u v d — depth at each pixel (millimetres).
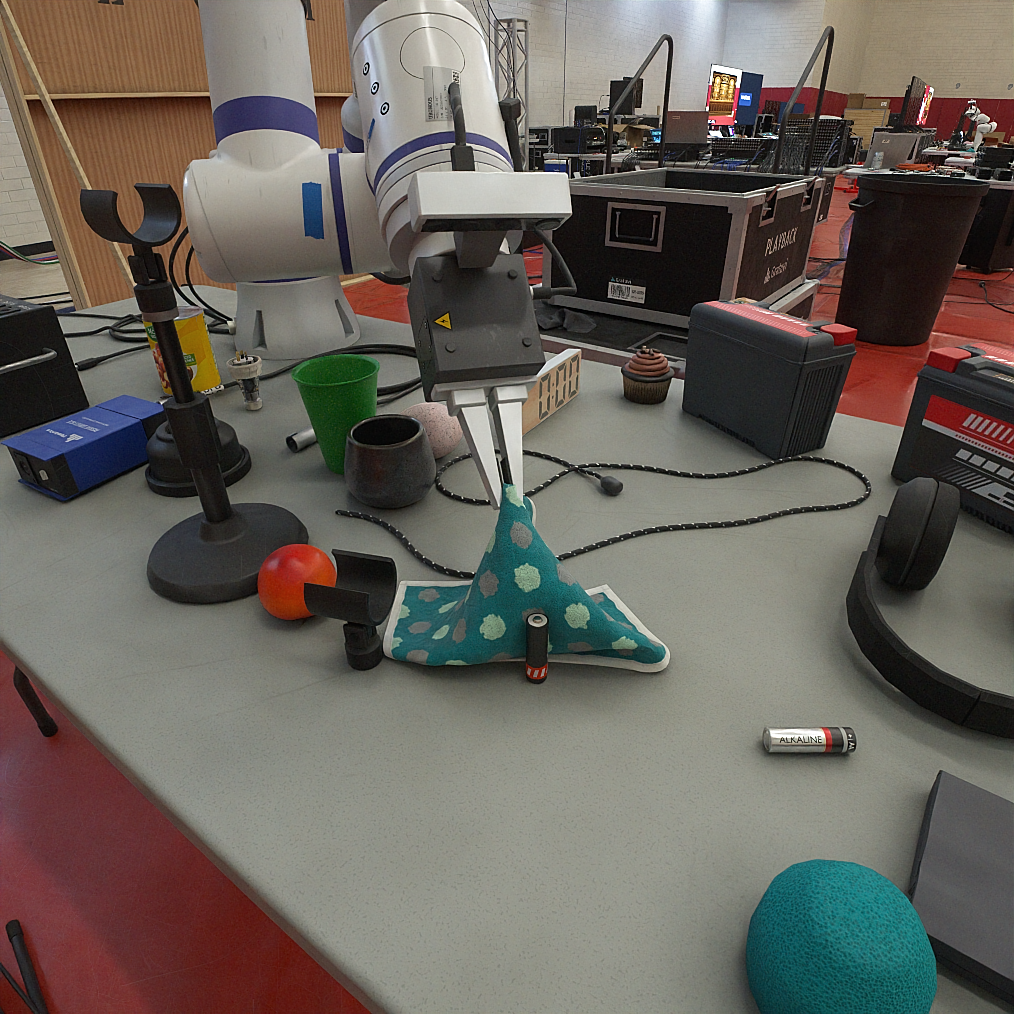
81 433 621
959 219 2939
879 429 721
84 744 1232
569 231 1720
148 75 3179
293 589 431
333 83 4083
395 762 356
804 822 320
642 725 375
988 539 532
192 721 380
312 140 522
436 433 631
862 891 229
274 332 936
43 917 950
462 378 402
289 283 916
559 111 12897
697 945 272
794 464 650
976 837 291
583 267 1743
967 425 544
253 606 471
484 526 559
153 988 871
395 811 330
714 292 1560
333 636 443
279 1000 862
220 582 470
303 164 506
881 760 350
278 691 401
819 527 551
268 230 504
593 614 387
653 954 270
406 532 553
